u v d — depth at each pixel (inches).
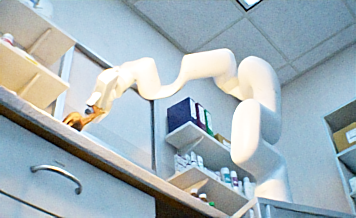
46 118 31.24
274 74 49.41
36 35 67.72
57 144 32.29
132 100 88.90
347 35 120.00
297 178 114.14
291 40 120.63
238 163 42.94
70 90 74.60
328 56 126.19
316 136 116.50
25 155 29.13
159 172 81.29
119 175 35.87
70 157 32.63
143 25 110.63
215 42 119.85
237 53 123.34
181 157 87.96
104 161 34.29
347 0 110.68
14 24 65.71
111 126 78.91
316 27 117.41
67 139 32.02
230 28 116.41
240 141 43.32
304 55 125.17
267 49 122.77
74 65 79.06
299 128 122.09
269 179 42.26
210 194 87.36
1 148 27.72
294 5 111.48
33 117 30.21
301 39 120.51
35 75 59.52
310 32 118.70
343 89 117.54
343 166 95.72
